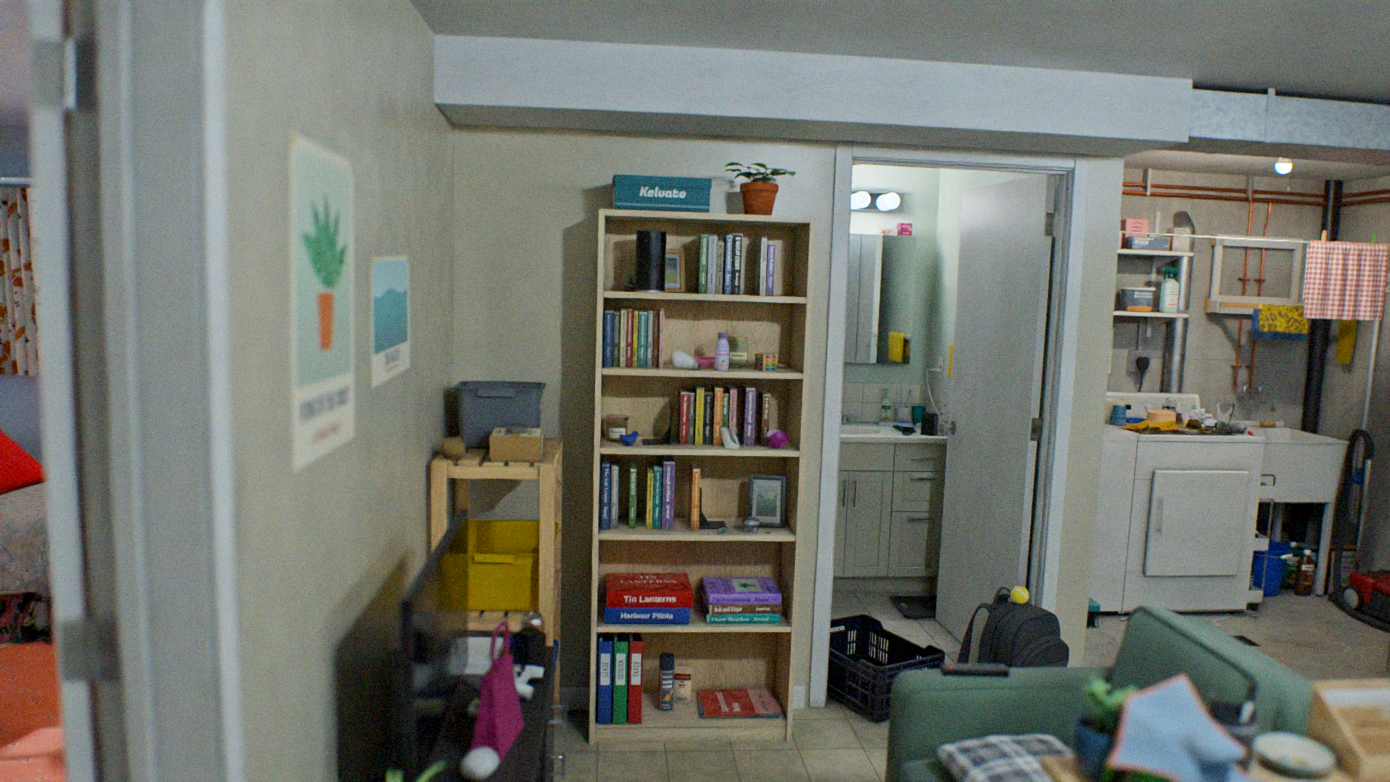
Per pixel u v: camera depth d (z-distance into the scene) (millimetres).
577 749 3222
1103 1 2273
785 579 3406
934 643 4297
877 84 2957
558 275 3336
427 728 1968
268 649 1537
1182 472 4601
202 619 1302
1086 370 3548
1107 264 3506
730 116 2942
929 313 5258
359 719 2125
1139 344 5362
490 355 3349
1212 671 2013
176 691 1311
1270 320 4964
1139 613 2340
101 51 1191
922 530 4926
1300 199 5367
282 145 1555
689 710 3374
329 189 1821
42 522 3940
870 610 4717
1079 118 3026
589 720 3440
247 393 1431
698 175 3336
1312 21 2334
